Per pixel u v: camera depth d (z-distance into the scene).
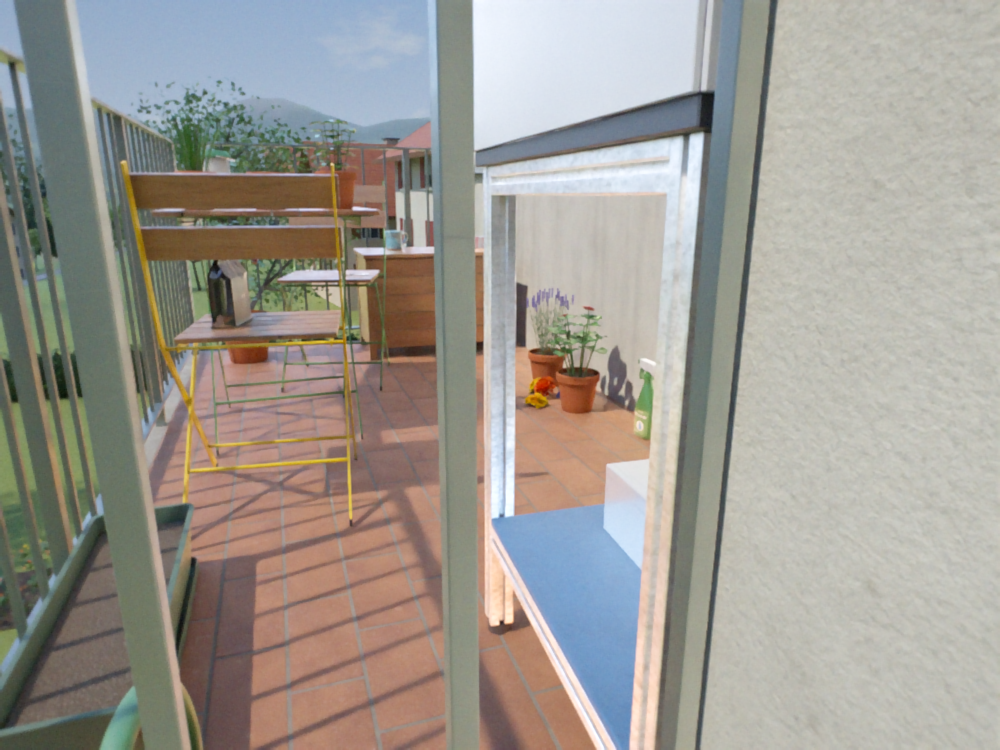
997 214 0.169
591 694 0.714
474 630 0.260
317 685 1.050
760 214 0.252
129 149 2.102
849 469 0.221
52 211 0.179
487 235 1.004
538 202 3.090
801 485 0.243
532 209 3.169
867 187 0.205
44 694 0.861
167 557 1.189
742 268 0.257
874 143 0.202
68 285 0.185
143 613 0.215
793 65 0.230
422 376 2.853
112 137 1.895
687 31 0.420
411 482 1.795
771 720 0.270
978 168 0.173
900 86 0.192
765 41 0.235
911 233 0.193
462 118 0.208
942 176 0.182
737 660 0.289
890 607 0.211
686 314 0.474
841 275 0.218
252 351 3.040
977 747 0.187
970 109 0.174
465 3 0.200
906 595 0.205
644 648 0.579
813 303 0.230
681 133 0.465
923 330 0.192
